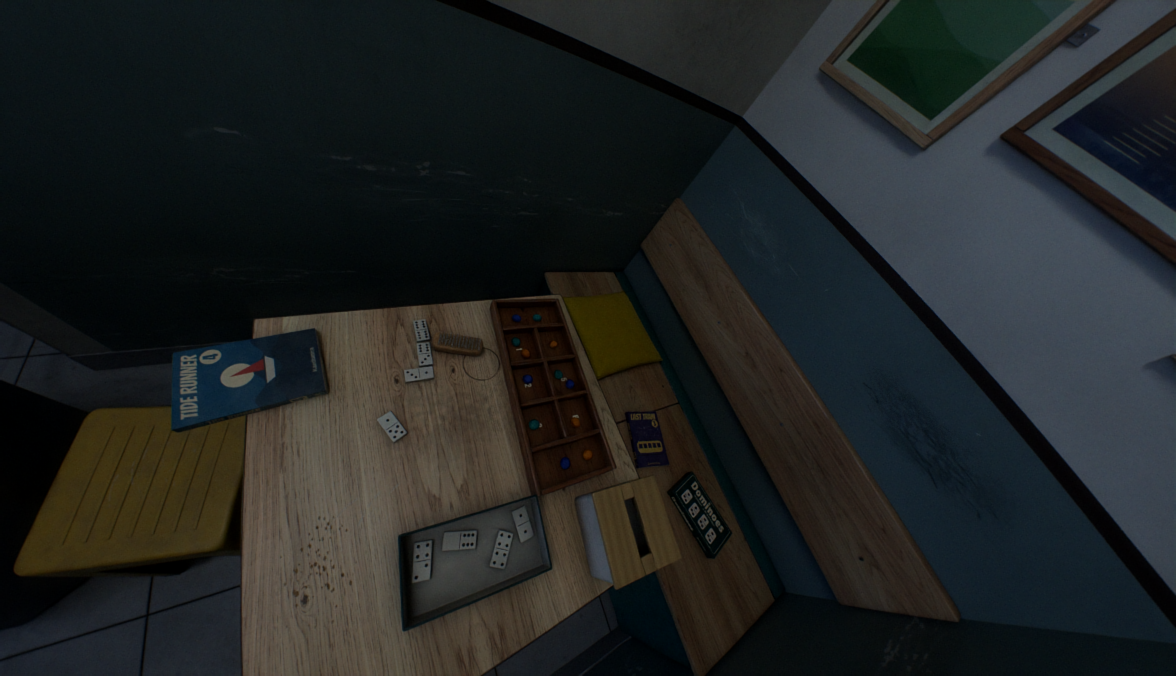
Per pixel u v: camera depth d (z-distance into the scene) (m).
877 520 0.650
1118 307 0.394
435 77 0.545
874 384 0.661
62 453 0.540
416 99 0.564
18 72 0.347
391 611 0.364
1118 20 0.363
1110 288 0.399
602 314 1.106
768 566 0.890
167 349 0.858
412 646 0.354
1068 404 0.440
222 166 0.540
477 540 0.437
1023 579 0.487
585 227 1.050
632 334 1.108
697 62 0.678
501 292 1.219
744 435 0.952
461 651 0.369
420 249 0.887
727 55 0.685
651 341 1.154
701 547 0.837
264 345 0.446
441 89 0.564
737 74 0.734
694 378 1.103
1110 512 0.409
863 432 0.686
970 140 0.503
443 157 0.679
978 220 0.507
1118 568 0.402
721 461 1.035
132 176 0.496
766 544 0.917
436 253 0.923
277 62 0.451
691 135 0.855
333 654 0.325
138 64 0.392
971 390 0.534
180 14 0.370
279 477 0.387
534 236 1.004
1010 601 0.501
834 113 0.670
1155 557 0.375
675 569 0.781
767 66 0.739
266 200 0.621
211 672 0.642
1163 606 0.369
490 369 0.592
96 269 0.600
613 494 0.469
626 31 0.581
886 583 0.641
